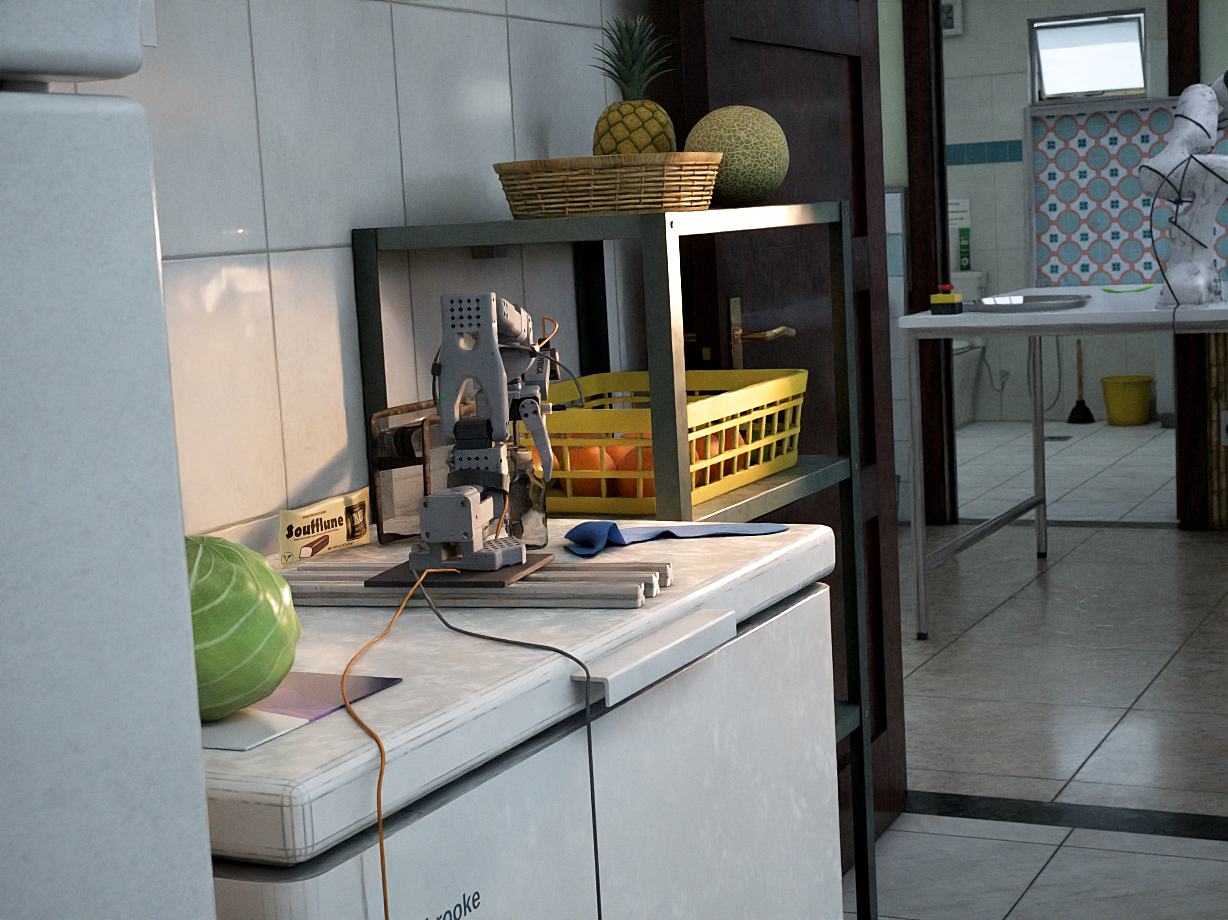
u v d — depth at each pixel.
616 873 1.662
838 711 2.832
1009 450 9.320
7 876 0.894
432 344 2.598
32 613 0.907
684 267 3.318
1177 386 6.916
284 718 1.408
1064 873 3.572
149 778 0.981
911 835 3.828
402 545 2.143
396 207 2.518
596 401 2.876
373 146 2.470
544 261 2.874
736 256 3.092
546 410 2.059
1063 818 3.881
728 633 1.777
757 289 3.180
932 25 7.156
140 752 0.975
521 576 1.798
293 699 1.463
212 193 2.183
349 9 2.421
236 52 2.220
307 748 1.334
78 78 0.961
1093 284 6.428
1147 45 9.954
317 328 2.363
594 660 1.614
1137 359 10.179
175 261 2.126
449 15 2.632
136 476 0.971
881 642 3.826
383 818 1.342
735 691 1.891
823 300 3.530
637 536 2.102
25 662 0.903
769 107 3.271
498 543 1.855
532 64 2.839
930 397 7.293
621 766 1.669
